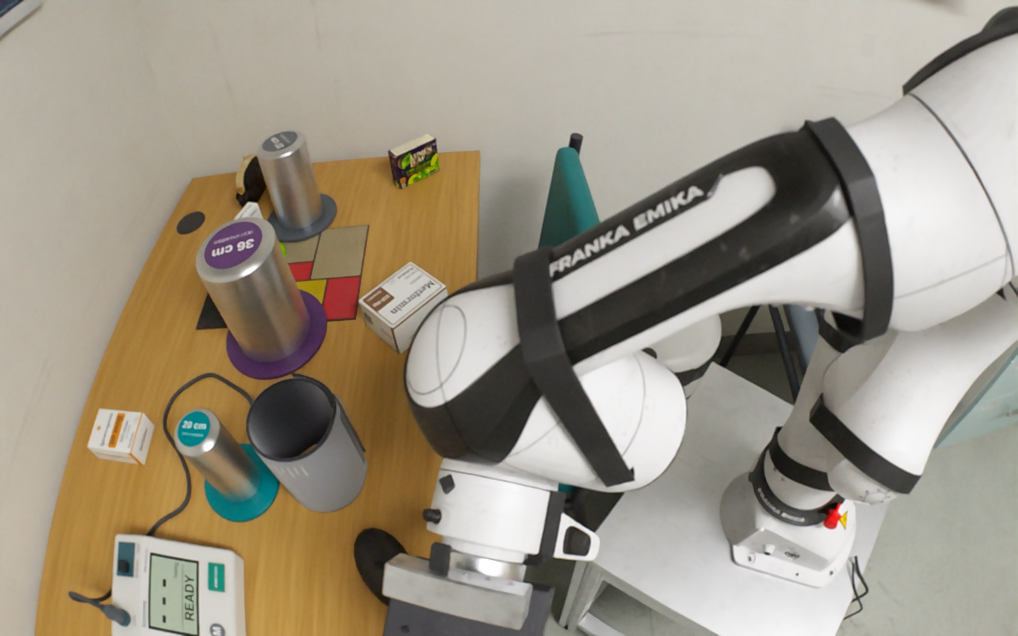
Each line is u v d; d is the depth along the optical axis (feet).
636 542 2.307
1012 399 3.668
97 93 2.367
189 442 1.672
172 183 3.357
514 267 0.899
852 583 2.034
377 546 1.780
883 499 1.284
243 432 2.202
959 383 1.173
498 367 0.852
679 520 2.367
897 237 0.636
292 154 2.733
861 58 3.110
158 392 2.317
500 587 1.023
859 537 2.198
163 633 1.350
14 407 1.704
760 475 2.037
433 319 0.987
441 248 2.960
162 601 1.432
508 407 0.851
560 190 2.944
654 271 0.749
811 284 0.694
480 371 0.870
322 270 2.851
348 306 2.682
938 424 1.224
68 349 2.202
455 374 0.888
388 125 3.478
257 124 3.370
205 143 3.421
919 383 1.219
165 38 2.797
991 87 0.555
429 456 2.160
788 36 3.047
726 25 3.021
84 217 2.370
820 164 0.661
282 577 1.777
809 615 1.971
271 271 2.150
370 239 3.019
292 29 2.920
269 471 2.053
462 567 1.162
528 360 0.814
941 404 1.201
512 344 0.859
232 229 2.185
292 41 2.978
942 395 1.193
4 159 1.647
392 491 2.052
